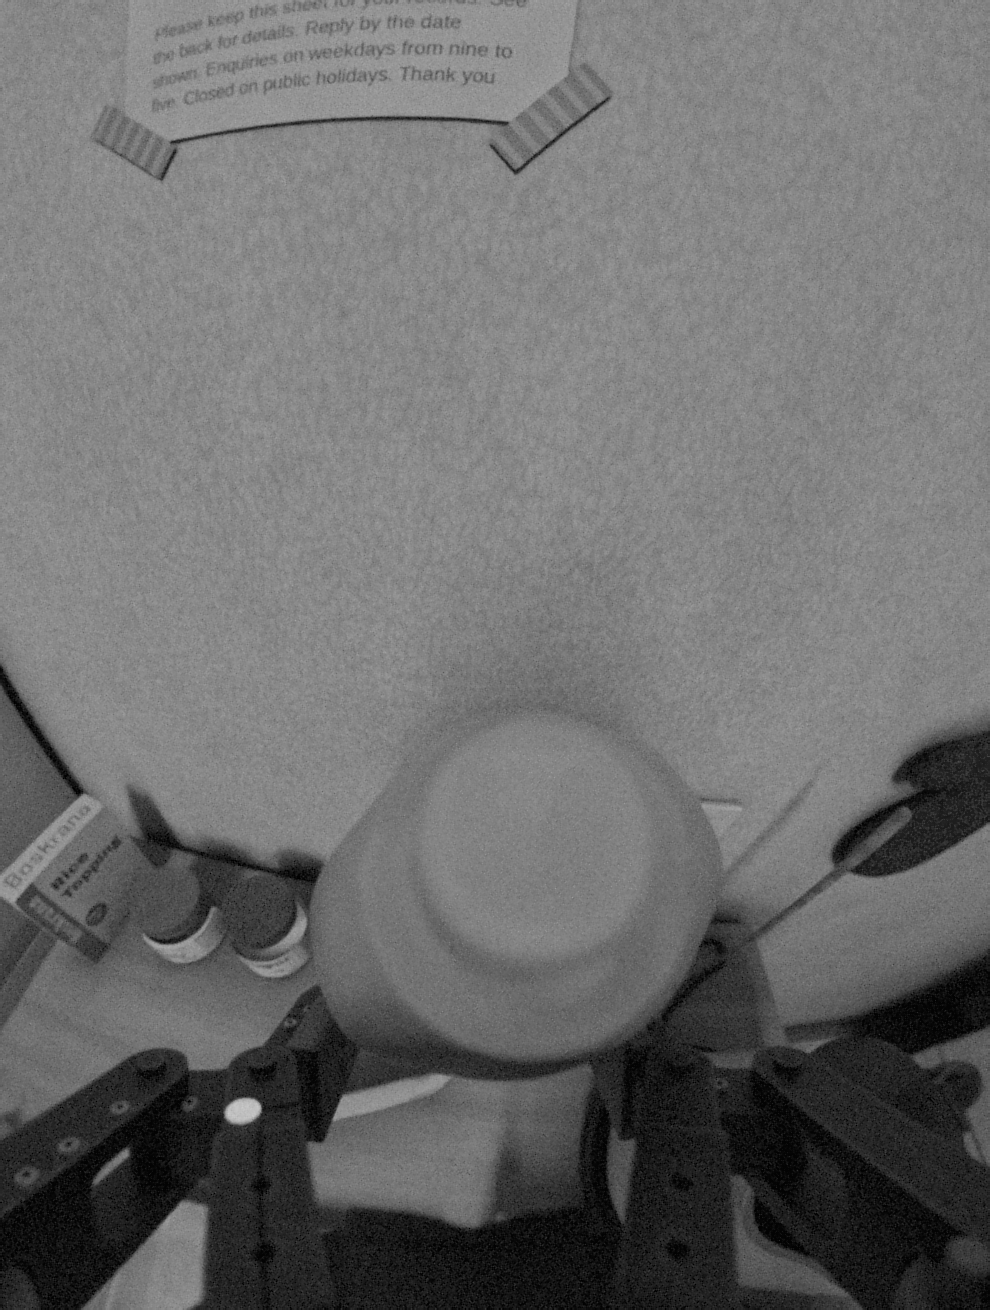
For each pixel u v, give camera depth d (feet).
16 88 0.241
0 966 0.838
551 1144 0.778
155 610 0.764
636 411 0.518
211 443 0.574
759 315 0.429
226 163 0.355
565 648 0.746
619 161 0.349
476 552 0.655
